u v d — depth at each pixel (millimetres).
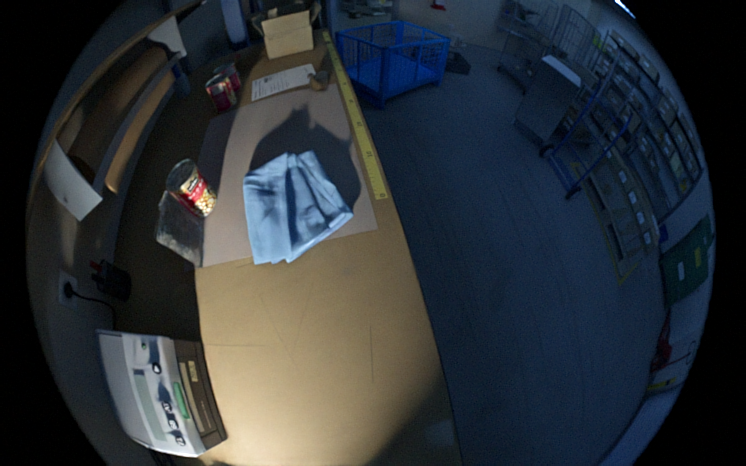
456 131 1773
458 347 1180
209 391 295
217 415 278
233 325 361
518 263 1365
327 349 356
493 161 1672
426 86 2024
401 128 1751
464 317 1243
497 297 1285
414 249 1386
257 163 487
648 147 1218
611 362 1016
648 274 1303
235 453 257
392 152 1650
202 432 211
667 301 1023
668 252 1121
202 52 888
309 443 288
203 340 344
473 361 1147
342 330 369
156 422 148
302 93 588
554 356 1120
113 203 400
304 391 327
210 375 320
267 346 352
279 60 696
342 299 388
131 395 143
